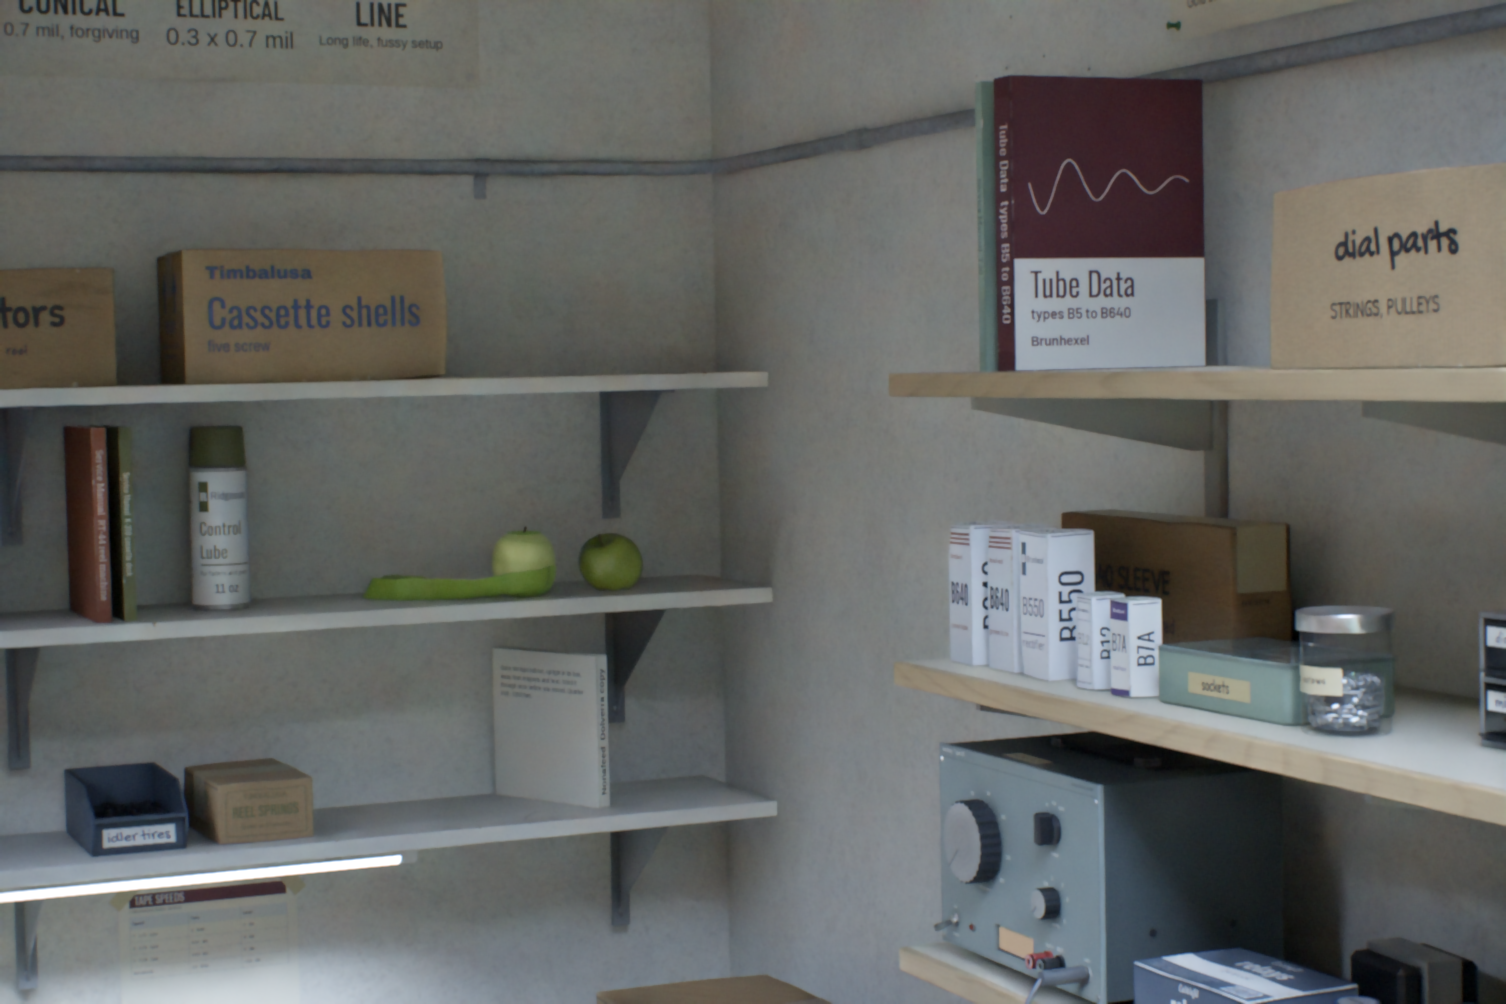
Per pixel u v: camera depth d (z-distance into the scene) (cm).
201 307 299.8
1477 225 171.9
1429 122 212.8
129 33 318.4
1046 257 229.7
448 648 337.3
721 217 346.5
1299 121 228.9
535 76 338.9
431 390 308.2
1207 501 242.6
